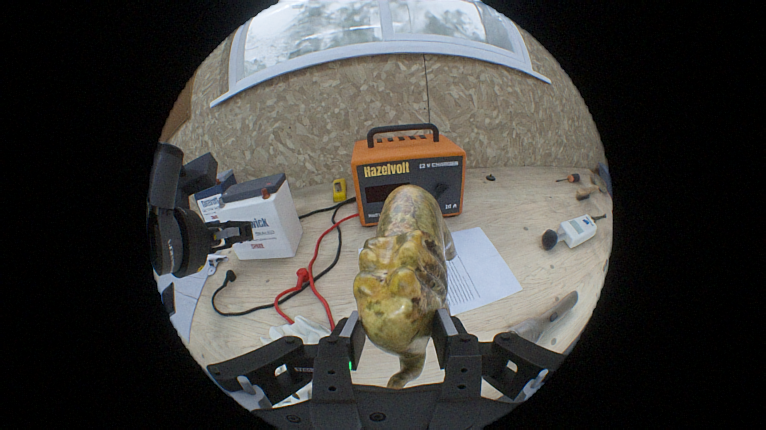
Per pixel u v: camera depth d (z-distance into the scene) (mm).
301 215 549
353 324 105
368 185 413
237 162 633
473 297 296
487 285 309
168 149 88
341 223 500
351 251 418
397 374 103
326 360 62
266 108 552
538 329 182
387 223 147
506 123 614
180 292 306
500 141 650
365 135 631
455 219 467
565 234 333
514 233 401
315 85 535
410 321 97
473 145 659
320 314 303
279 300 320
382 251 128
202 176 159
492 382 63
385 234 141
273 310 308
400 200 159
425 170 403
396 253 120
